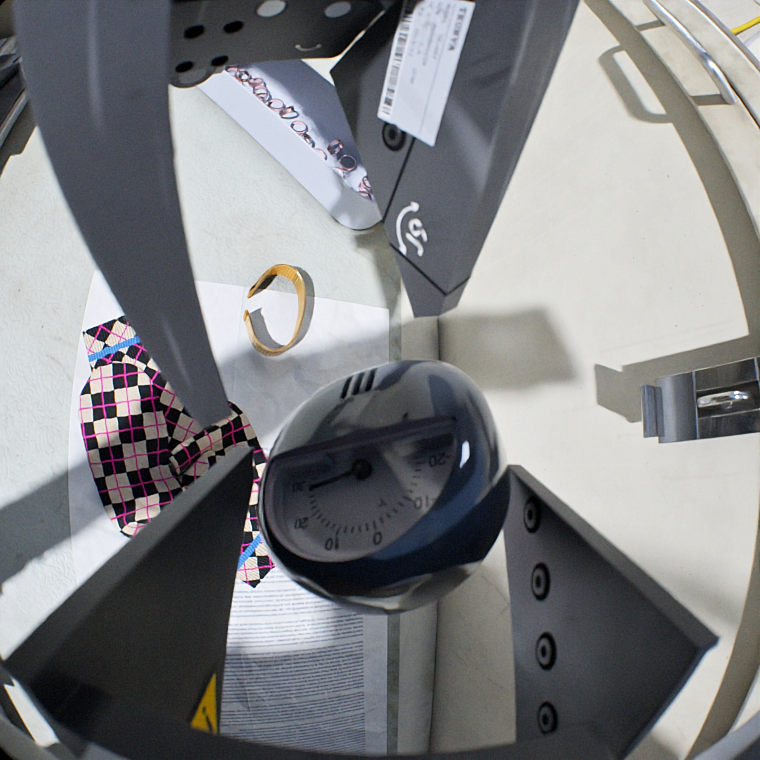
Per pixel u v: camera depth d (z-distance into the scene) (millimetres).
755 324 142
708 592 142
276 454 98
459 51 51
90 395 264
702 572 150
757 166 115
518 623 70
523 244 325
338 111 382
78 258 273
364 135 82
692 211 176
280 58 66
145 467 274
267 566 309
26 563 203
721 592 134
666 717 126
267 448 334
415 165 75
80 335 268
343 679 317
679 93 163
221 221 346
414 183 78
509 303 339
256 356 343
